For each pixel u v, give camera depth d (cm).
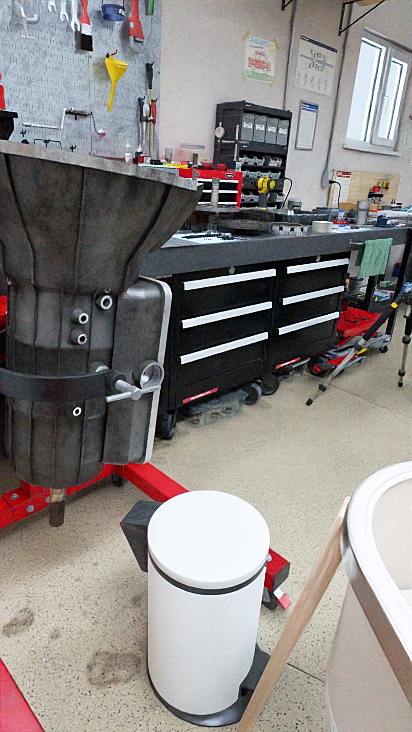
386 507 68.4
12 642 114.4
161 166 212.8
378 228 266.9
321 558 64.4
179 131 248.3
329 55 309.5
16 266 80.5
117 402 95.9
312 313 248.0
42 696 103.2
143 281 95.2
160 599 91.7
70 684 106.0
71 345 86.1
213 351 198.0
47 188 67.6
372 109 374.1
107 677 107.9
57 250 77.2
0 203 72.4
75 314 83.3
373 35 341.2
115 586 131.4
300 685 108.8
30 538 146.2
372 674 52.3
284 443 206.9
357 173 375.8
